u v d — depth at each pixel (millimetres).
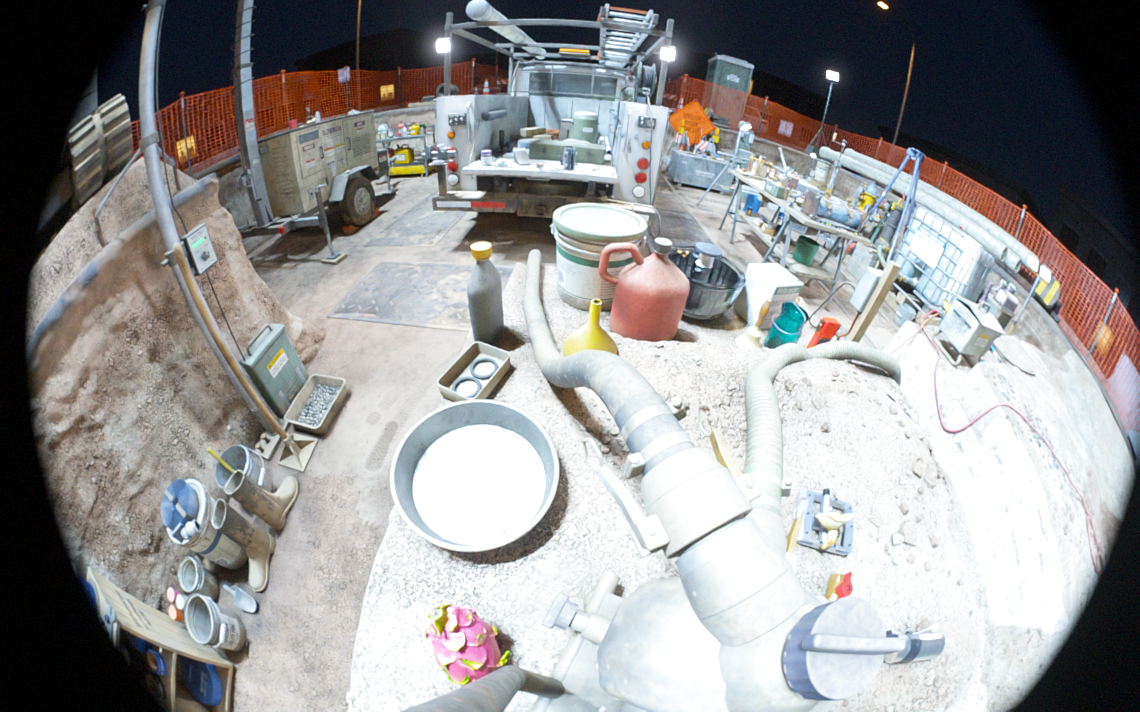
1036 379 768
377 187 4924
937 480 432
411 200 4282
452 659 213
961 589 225
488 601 322
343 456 1333
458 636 226
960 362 1015
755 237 4341
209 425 927
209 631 362
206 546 560
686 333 928
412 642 259
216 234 937
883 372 740
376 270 2671
